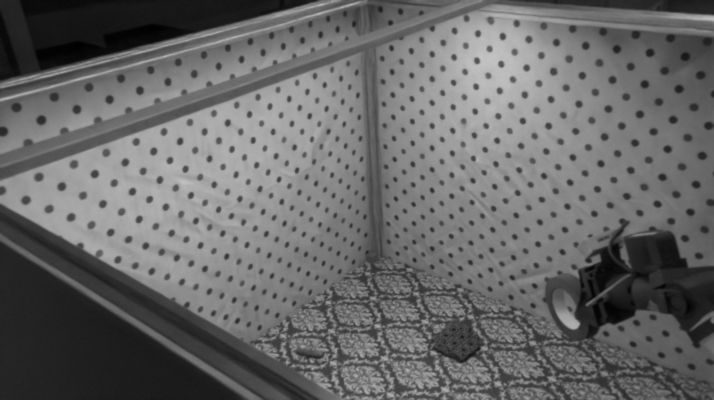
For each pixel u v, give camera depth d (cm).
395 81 170.2
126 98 121.5
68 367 60.1
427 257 187.9
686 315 91.2
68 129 114.5
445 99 162.0
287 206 163.5
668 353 149.8
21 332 65.6
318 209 173.4
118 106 120.6
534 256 163.2
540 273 164.0
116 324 48.3
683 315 91.7
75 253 55.7
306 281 177.5
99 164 120.7
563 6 133.3
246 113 145.0
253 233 156.6
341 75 166.6
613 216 145.1
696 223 134.1
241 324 161.7
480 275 177.3
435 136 168.6
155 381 47.7
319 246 177.9
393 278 188.7
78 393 61.2
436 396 146.6
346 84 169.1
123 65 116.9
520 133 152.0
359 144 180.0
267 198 157.2
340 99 168.8
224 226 148.7
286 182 160.9
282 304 172.1
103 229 124.9
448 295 180.0
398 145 178.2
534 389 147.1
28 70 121.8
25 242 57.9
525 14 137.4
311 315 175.2
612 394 144.8
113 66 115.5
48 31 167.9
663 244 95.8
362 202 188.3
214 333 45.0
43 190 113.9
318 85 160.9
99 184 121.8
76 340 55.6
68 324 55.4
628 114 134.2
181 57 125.0
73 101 113.9
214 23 206.9
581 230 151.7
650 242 96.5
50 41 168.9
